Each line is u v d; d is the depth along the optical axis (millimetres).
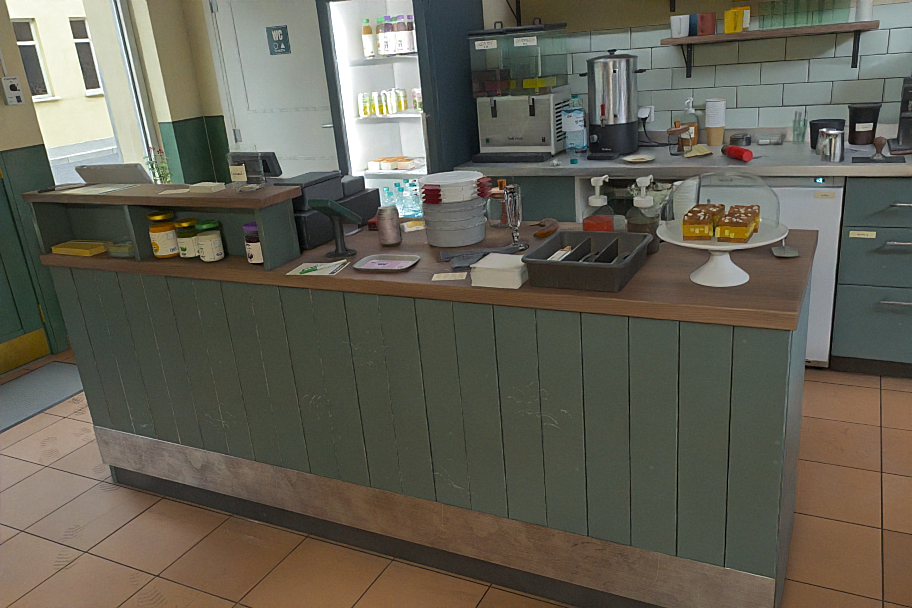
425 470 2138
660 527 1849
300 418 2300
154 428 2654
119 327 2548
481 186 2151
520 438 1952
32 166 4101
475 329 1899
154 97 4890
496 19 3986
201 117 5110
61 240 2631
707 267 1733
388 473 2211
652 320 1677
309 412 2275
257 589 2271
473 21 3873
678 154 3481
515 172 3546
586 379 1805
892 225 2933
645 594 1935
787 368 1578
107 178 2634
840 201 2992
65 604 2285
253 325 2257
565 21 3829
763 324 1553
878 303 3050
